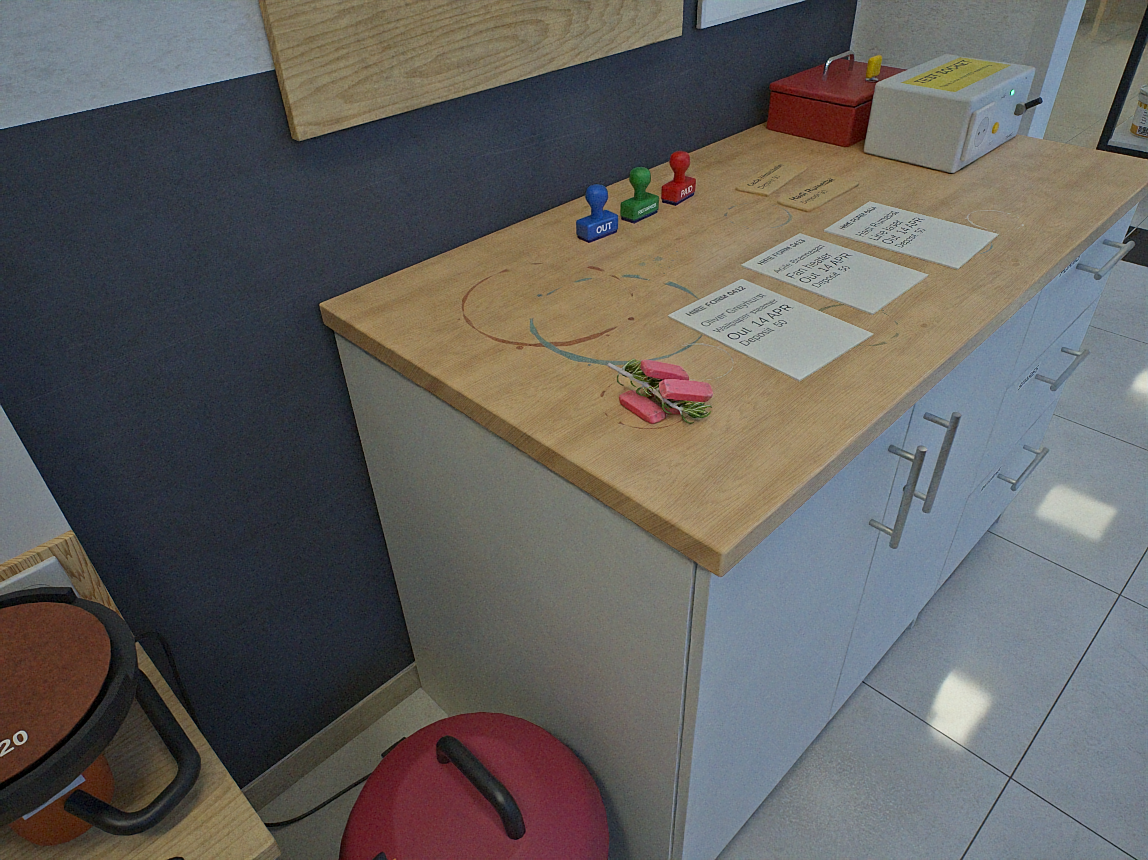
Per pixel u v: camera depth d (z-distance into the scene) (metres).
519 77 1.178
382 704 1.593
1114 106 3.653
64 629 0.784
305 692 1.428
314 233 1.071
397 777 1.016
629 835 1.202
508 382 0.941
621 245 1.233
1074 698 1.595
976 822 1.406
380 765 1.057
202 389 1.049
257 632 1.290
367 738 1.573
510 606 1.134
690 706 0.905
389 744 1.562
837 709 1.442
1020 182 1.386
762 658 0.991
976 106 1.368
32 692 0.727
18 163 0.807
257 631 1.289
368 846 0.961
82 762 0.697
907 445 1.058
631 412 0.886
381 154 1.093
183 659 1.208
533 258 1.206
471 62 1.109
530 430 0.865
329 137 1.030
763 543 0.828
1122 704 1.581
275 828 1.437
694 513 0.754
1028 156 1.487
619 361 0.969
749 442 0.837
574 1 1.192
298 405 1.166
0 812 0.651
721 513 0.753
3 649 0.767
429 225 1.199
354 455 1.281
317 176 1.040
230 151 0.949
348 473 1.288
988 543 1.936
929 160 1.441
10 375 0.881
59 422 0.939
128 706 0.748
